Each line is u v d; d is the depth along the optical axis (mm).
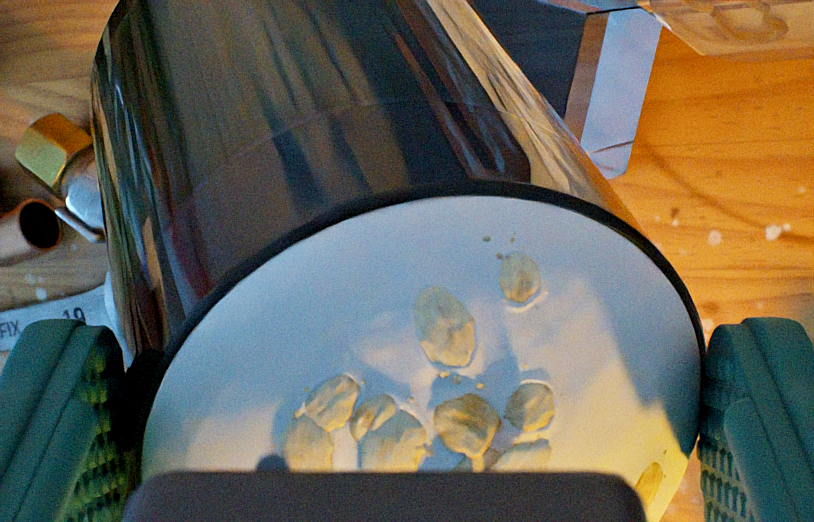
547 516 83
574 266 168
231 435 166
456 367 161
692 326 184
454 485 87
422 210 165
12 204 666
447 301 161
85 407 161
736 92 466
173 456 170
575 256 168
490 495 86
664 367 175
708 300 486
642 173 490
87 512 169
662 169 486
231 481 87
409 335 161
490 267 163
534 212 168
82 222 599
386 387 161
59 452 152
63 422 157
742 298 479
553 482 87
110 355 179
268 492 86
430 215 164
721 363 173
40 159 604
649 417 174
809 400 157
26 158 607
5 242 637
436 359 161
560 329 165
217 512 84
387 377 161
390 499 85
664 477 183
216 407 166
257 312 164
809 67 451
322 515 84
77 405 161
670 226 488
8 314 672
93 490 169
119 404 187
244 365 164
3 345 678
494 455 163
